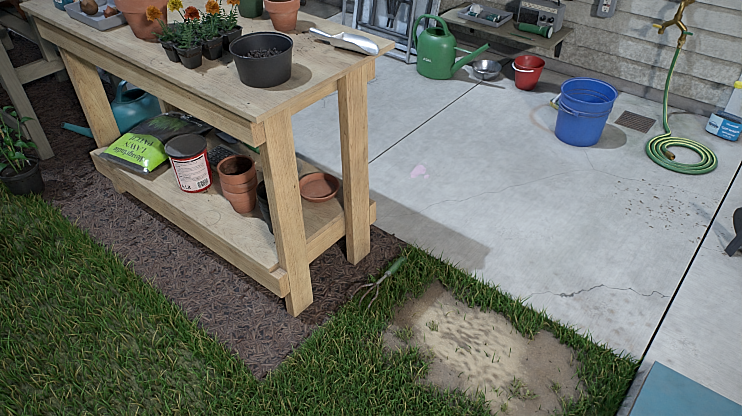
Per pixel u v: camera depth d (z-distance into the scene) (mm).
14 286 1880
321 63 1436
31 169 2254
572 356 1675
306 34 1581
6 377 1635
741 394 1607
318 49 1502
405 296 1864
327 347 1671
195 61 1409
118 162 2018
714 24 2545
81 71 1969
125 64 1547
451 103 2931
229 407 1530
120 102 2408
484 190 2350
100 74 3221
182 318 1791
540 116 2808
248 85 1340
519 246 2087
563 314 1837
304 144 2634
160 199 1923
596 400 1543
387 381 1608
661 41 2725
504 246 2088
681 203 2270
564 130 2584
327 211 1841
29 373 1610
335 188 1926
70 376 1622
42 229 2114
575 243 2096
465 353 1688
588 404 1536
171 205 1884
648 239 2109
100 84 2044
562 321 1815
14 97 2294
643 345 1740
